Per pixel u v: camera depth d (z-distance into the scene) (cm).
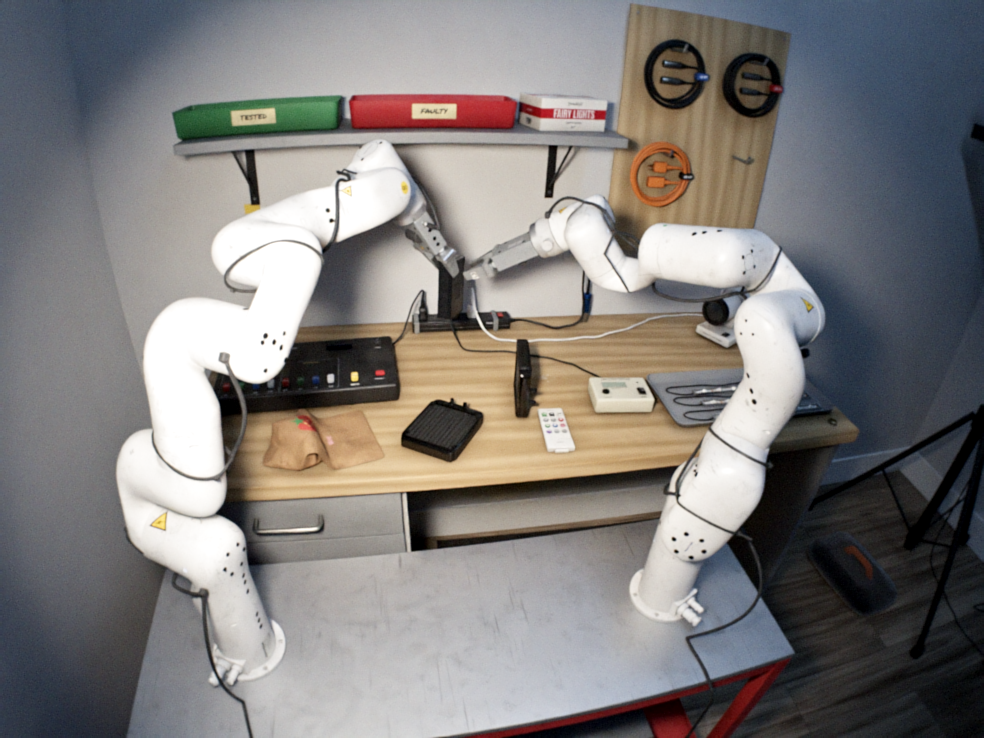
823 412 125.2
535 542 110.6
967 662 153.4
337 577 100.3
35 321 96.3
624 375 136.5
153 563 144.6
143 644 129.7
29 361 93.9
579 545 110.4
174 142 119.0
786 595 183.1
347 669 84.8
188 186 125.3
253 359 60.6
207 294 140.8
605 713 83.7
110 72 106.6
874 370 202.6
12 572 81.9
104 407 125.4
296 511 105.0
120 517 128.4
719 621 95.4
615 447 113.1
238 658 79.2
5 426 85.0
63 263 107.1
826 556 189.1
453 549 108.0
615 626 94.6
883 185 159.0
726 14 125.0
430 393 125.9
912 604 176.2
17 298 90.0
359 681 83.2
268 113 104.4
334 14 111.8
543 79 128.1
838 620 172.8
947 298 190.6
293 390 115.4
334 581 99.5
